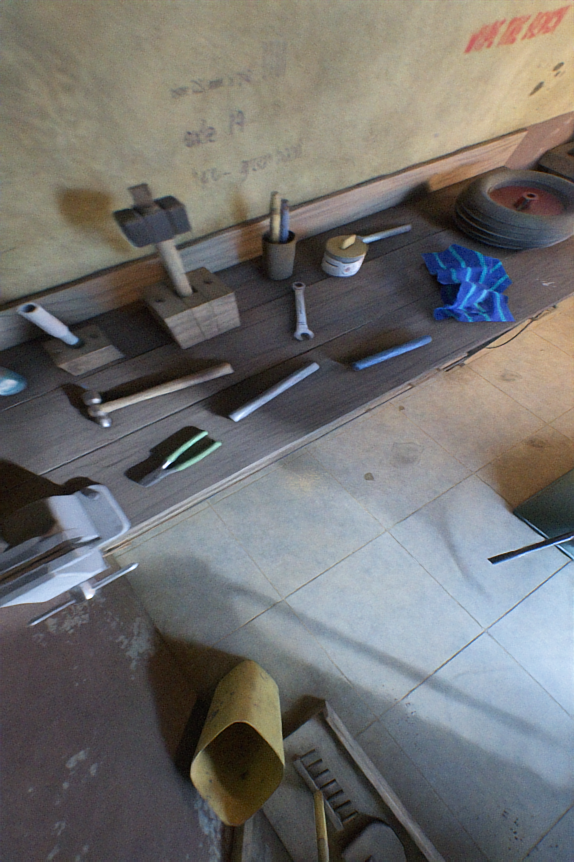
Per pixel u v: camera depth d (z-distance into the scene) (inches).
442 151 28.50
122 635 36.25
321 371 22.30
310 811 34.15
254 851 29.86
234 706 32.13
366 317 24.58
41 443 19.75
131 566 14.96
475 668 40.82
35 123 13.77
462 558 46.60
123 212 13.85
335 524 48.61
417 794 35.71
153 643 39.61
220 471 19.03
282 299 25.37
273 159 20.91
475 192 26.91
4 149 14.01
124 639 36.05
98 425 20.33
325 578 45.32
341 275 26.15
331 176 24.65
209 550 46.86
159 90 14.86
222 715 31.81
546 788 35.99
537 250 28.24
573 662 41.17
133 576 45.26
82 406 20.93
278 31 15.12
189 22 13.38
